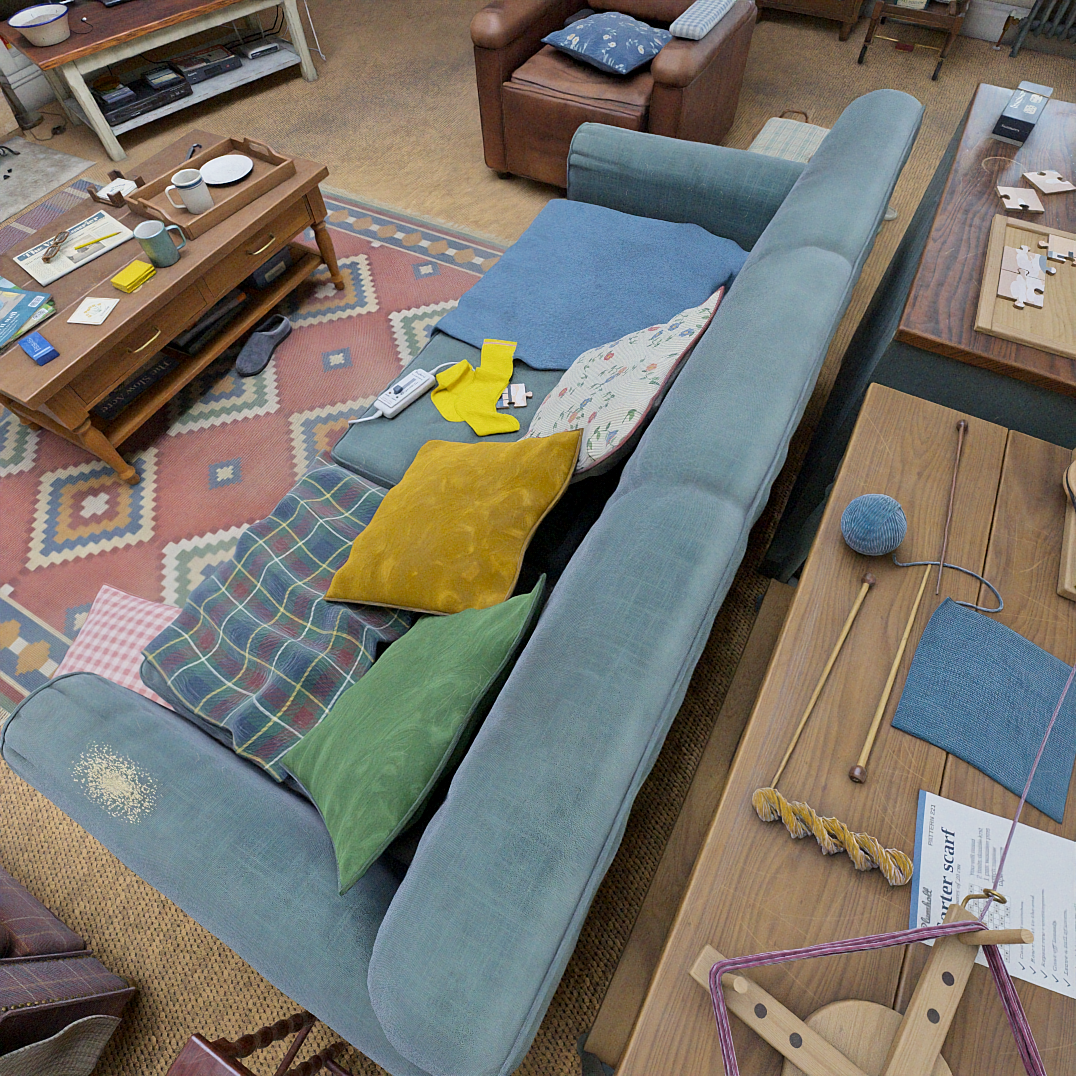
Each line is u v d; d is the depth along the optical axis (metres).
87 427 1.630
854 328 2.146
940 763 0.681
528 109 2.285
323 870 0.775
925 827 0.647
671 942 0.601
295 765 0.955
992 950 0.533
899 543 0.782
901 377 1.010
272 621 1.140
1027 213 1.086
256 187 1.832
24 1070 0.832
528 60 2.328
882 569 0.809
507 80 2.327
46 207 2.672
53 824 1.362
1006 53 3.291
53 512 1.805
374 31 3.570
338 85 3.209
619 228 1.739
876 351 1.110
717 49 2.091
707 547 0.720
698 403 0.871
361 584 1.074
